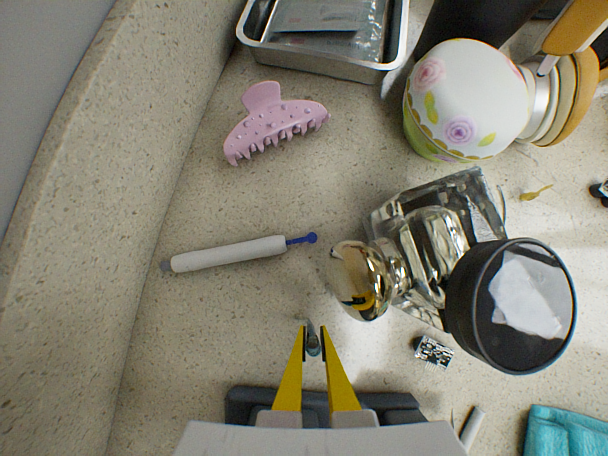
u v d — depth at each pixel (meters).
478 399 0.198
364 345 0.209
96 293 0.157
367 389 0.203
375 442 0.066
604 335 0.202
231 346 0.211
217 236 0.224
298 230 0.223
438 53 0.158
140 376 0.207
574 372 0.198
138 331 0.213
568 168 0.227
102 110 0.124
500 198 0.224
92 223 0.141
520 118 0.150
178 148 0.215
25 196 0.102
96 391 0.171
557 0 0.257
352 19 0.209
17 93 0.092
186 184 0.231
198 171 0.232
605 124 0.234
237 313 0.214
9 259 0.098
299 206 0.226
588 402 0.194
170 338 0.212
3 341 0.097
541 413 0.188
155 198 0.202
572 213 0.220
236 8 0.223
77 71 0.111
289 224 0.224
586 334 0.203
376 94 0.240
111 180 0.148
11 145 0.095
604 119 0.235
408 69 0.245
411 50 0.248
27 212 0.101
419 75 0.168
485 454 0.190
